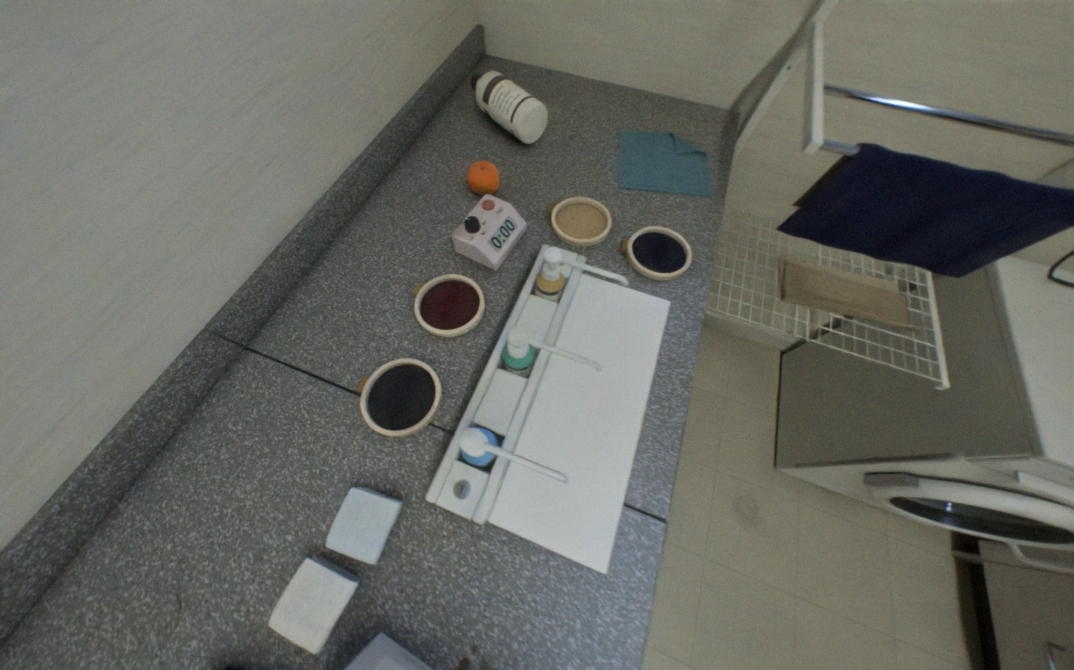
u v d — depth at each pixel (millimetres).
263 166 462
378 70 589
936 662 1039
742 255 1140
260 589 379
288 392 477
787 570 1138
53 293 320
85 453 384
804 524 1197
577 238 597
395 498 418
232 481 427
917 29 588
